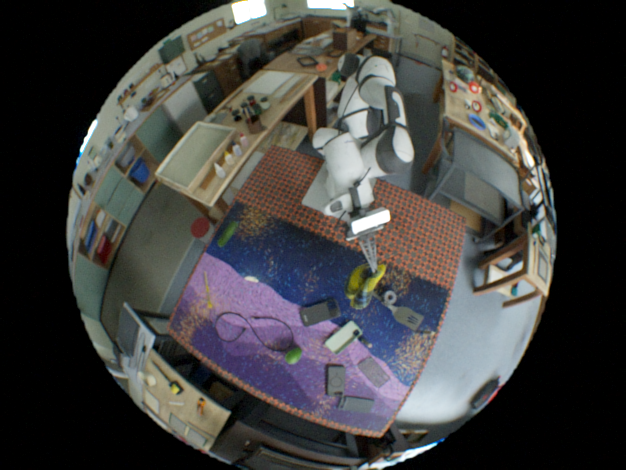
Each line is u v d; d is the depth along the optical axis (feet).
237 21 7.141
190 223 6.954
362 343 2.865
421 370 2.598
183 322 3.108
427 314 2.919
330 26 9.621
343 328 2.965
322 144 2.670
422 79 9.678
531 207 3.777
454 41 5.929
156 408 2.429
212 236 3.657
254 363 2.841
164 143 7.169
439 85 7.522
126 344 3.037
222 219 3.765
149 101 5.583
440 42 7.697
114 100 4.149
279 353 2.889
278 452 2.145
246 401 4.757
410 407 4.316
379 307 3.039
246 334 3.016
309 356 2.850
